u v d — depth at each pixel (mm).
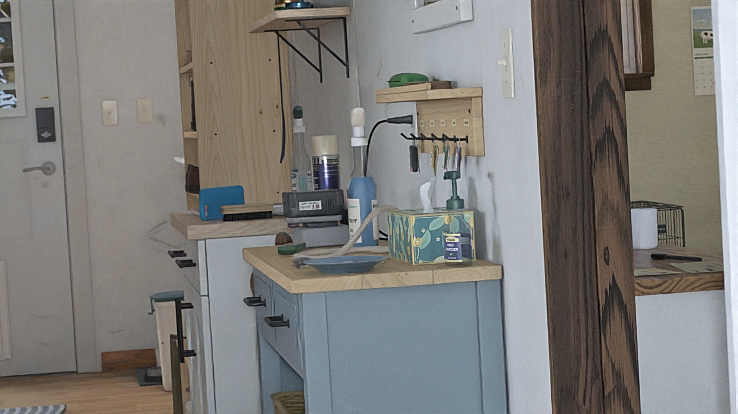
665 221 8633
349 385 3153
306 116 5644
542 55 2845
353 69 4672
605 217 2871
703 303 3814
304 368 3147
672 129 9043
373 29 4335
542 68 2846
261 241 4620
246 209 4659
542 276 2913
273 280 3384
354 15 4586
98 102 8587
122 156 8615
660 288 3785
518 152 3016
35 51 8533
